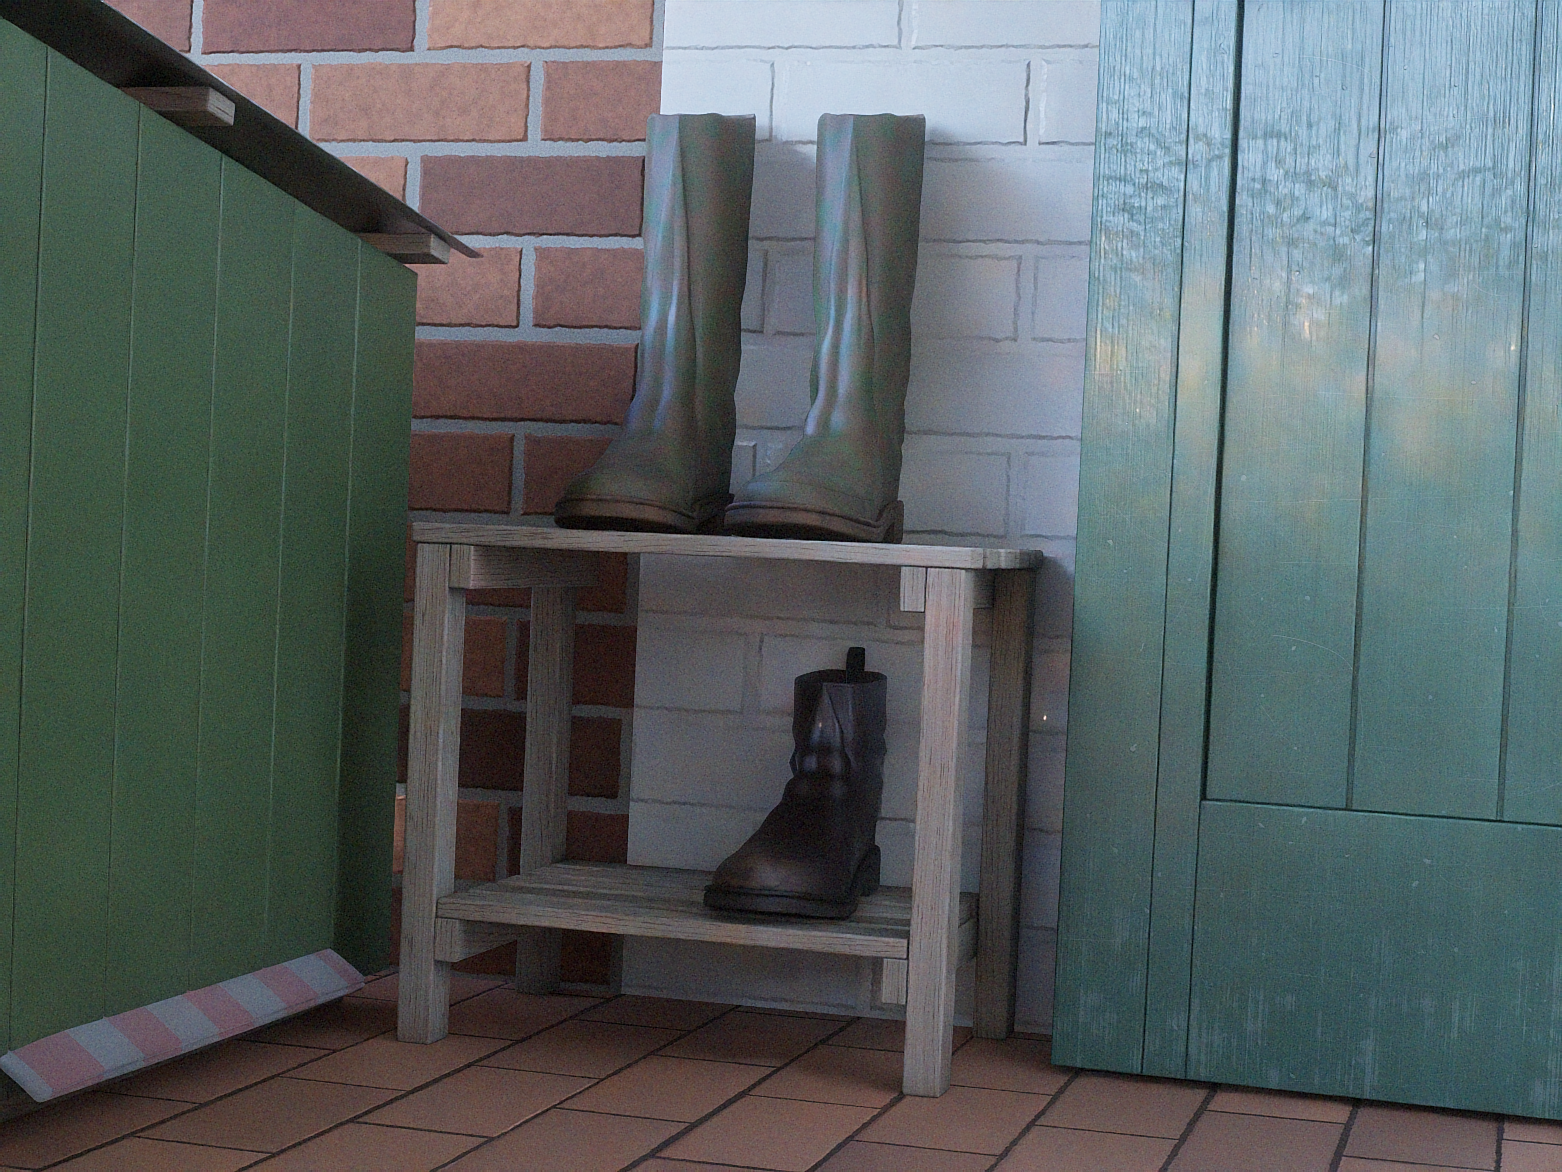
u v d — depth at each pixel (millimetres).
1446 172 2047
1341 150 2074
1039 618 2325
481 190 2463
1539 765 2027
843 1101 2014
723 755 2406
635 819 2430
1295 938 2082
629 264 2425
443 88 2473
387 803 2307
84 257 1785
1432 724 2054
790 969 2391
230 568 2008
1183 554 2109
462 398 2471
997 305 2332
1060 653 2321
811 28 2375
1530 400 2027
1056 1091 2086
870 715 2262
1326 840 2073
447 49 2471
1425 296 2053
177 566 1930
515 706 2460
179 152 1901
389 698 2300
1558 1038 2014
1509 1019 2026
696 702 2412
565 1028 2254
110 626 1843
